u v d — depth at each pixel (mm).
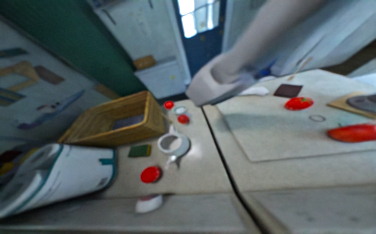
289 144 251
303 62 1454
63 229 156
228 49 1802
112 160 368
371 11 968
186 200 207
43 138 1218
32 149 614
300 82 386
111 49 1333
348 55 1403
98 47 1295
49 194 198
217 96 147
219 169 273
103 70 1580
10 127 1030
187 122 396
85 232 149
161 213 164
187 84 2454
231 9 1307
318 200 149
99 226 147
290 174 227
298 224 106
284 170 235
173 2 1205
